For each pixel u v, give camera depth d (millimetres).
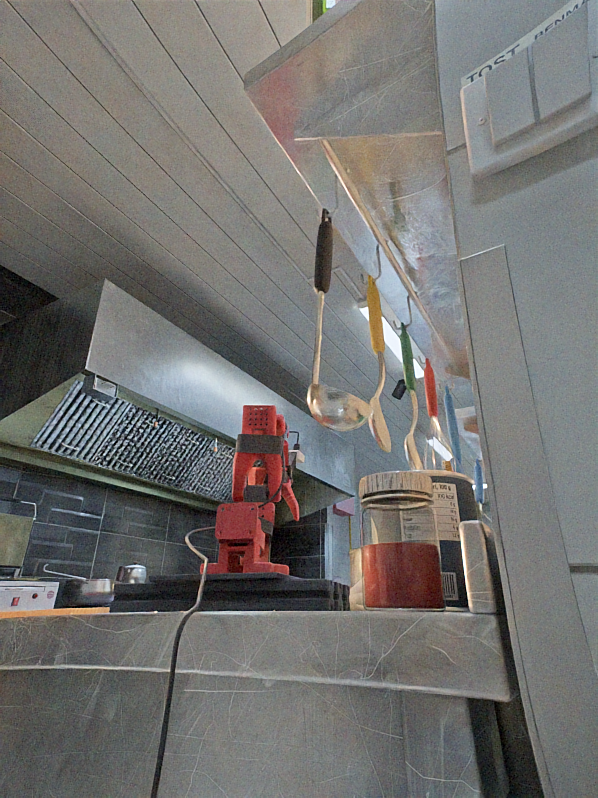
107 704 447
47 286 3220
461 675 258
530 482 253
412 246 885
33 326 2637
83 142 2259
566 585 230
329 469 4224
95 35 1901
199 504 3974
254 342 3831
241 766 364
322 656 299
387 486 355
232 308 3409
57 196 2541
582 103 309
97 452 3098
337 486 4300
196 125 2160
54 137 2249
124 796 407
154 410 3235
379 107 602
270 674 313
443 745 265
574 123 307
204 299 3318
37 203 2589
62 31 1905
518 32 368
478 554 273
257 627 329
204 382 2941
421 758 269
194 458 3711
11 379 2548
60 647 418
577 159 307
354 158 719
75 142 2262
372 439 5954
